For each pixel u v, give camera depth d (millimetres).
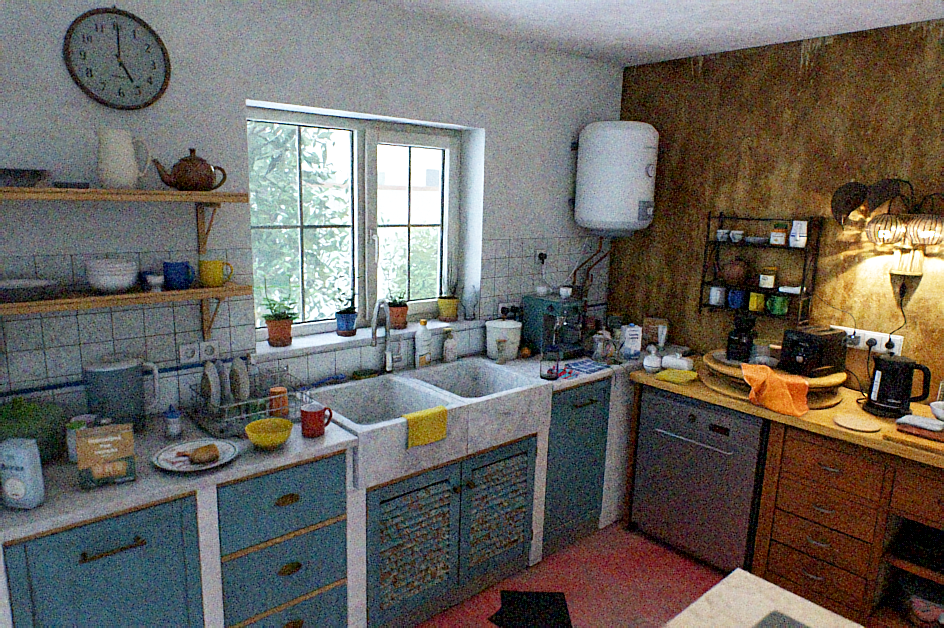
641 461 3152
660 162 3589
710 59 3303
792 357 2737
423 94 2808
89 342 2089
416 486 2389
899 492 2314
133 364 2059
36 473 1599
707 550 2924
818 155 2958
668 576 2906
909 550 2449
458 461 2523
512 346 3166
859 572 2448
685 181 3485
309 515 2093
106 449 1713
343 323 2793
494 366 3009
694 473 2933
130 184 1944
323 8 2436
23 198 1716
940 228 2601
